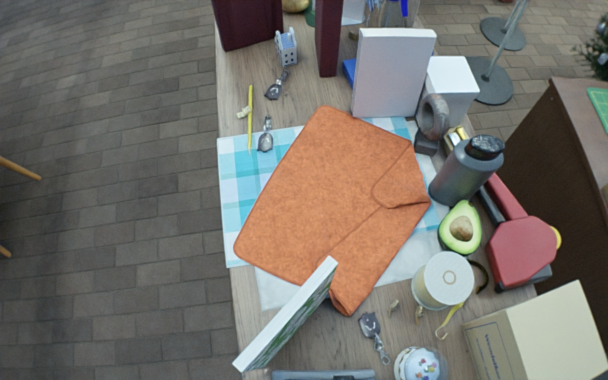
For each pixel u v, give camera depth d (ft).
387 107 2.293
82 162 5.573
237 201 2.091
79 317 4.485
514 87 6.463
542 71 6.717
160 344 4.393
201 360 4.329
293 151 2.234
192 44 6.776
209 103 6.111
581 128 3.305
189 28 7.011
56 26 7.212
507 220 1.983
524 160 4.349
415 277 1.905
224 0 2.229
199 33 6.920
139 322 4.506
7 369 4.058
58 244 4.939
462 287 1.664
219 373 4.268
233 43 2.579
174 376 4.221
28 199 5.259
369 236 1.995
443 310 1.836
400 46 1.910
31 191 5.317
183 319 4.561
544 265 1.750
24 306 4.483
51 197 5.278
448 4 7.540
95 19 7.248
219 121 2.344
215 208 5.272
